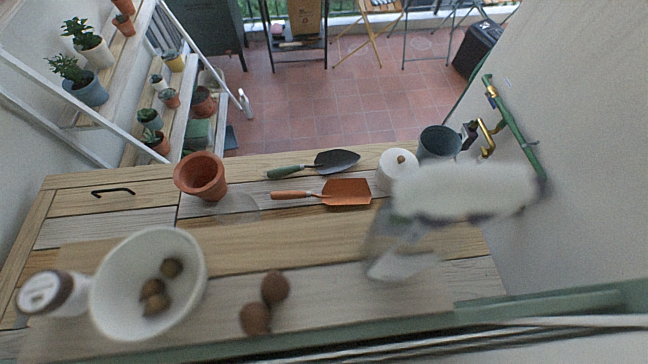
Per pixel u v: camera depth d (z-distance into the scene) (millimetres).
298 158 841
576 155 801
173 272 339
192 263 359
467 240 710
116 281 328
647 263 655
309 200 769
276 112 2073
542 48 877
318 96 2157
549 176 899
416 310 341
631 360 218
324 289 354
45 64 933
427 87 2203
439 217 189
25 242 712
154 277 356
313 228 396
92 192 744
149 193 783
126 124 1326
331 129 1987
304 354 562
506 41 1024
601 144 730
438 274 363
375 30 2565
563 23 800
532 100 935
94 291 301
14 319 622
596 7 709
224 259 374
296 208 757
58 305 302
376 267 295
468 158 1341
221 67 2336
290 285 357
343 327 336
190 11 1819
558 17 813
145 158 1241
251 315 306
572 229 837
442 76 2267
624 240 699
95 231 727
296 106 2103
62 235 722
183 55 1608
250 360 579
